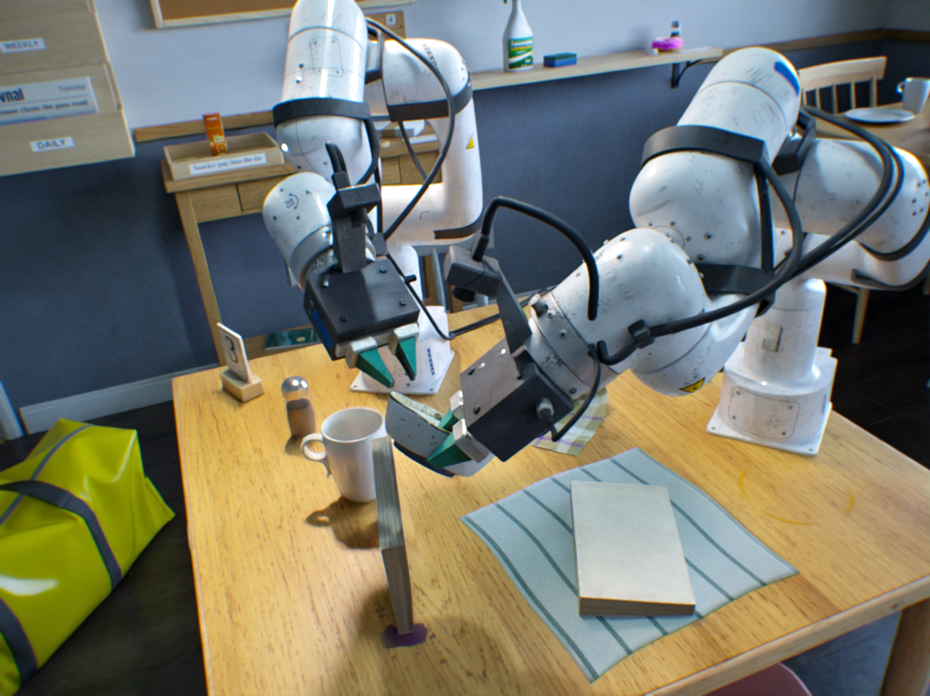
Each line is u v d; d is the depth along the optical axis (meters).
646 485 0.856
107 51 2.085
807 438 0.928
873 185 0.608
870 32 3.048
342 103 0.728
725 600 0.725
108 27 2.090
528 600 0.740
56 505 1.667
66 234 2.275
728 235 0.548
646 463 0.918
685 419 0.996
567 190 2.854
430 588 0.763
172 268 2.435
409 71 0.832
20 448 2.410
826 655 1.542
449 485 0.906
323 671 0.684
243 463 0.973
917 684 0.894
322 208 0.690
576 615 0.720
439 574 0.780
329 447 0.842
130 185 2.283
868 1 2.992
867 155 0.616
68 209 2.248
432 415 0.668
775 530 0.804
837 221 0.634
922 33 2.919
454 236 0.998
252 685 0.675
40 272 2.293
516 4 2.355
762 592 0.731
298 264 0.682
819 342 2.673
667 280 0.497
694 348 0.519
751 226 0.552
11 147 1.982
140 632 1.711
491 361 0.578
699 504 0.847
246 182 2.086
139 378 2.550
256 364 1.208
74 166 2.205
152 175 2.294
